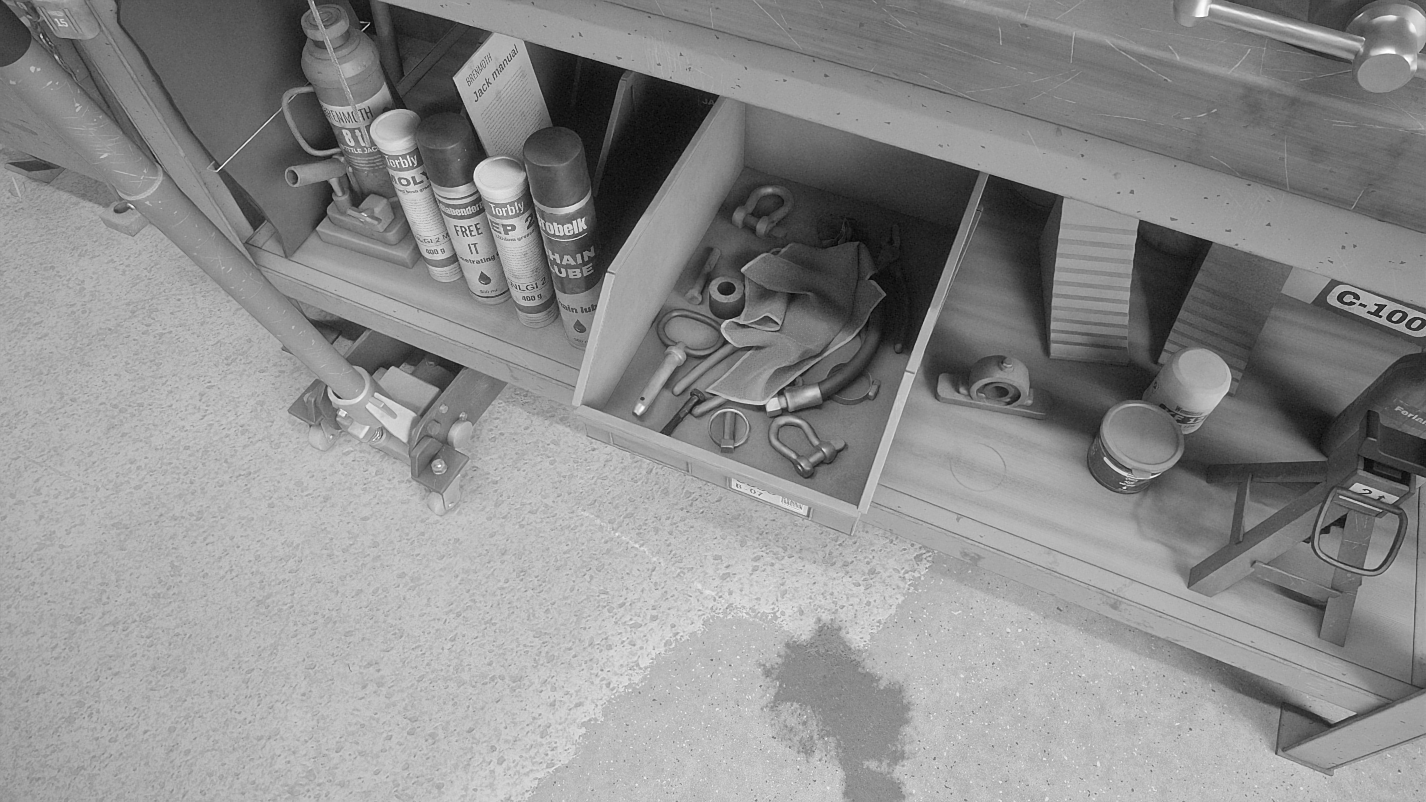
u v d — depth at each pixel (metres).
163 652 1.177
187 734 1.119
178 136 1.112
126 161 0.700
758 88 0.632
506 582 1.228
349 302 1.212
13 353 1.446
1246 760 1.090
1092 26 0.493
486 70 1.186
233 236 1.185
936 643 1.176
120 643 1.183
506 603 1.211
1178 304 1.186
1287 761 1.088
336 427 1.295
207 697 1.145
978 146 0.592
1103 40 0.489
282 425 1.366
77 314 1.488
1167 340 1.145
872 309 1.048
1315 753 1.054
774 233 1.137
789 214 1.177
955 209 1.134
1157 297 1.203
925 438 1.089
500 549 1.254
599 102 1.419
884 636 1.182
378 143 1.025
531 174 0.922
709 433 0.988
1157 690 1.139
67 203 1.630
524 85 1.270
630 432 0.930
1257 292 1.126
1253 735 1.106
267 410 1.381
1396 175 0.474
